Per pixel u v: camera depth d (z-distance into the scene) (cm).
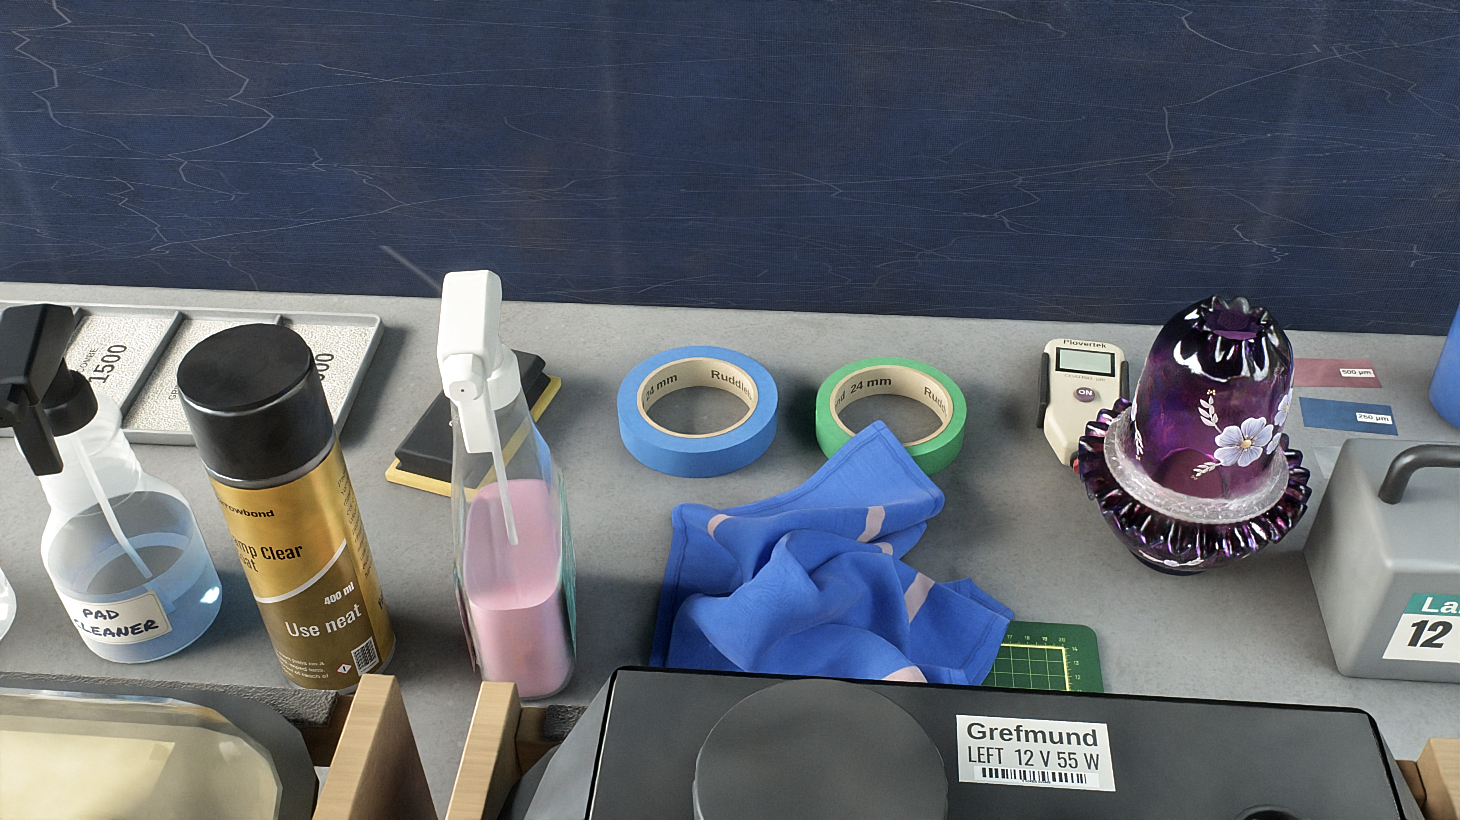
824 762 42.5
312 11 102.5
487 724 56.2
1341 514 79.2
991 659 79.8
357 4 101.8
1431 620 74.7
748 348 101.6
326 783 54.3
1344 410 95.3
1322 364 98.9
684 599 83.7
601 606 83.9
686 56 102.3
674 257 114.6
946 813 41.4
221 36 104.6
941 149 105.6
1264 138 102.4
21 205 116.9
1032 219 109.1
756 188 109.4
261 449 66.5
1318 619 82.0
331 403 97.3
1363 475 77.1
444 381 61.1
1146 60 99.3
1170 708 47.5
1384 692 78.1
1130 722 47.1
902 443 93.8
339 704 59.0
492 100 106.3
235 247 117.9
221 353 67.6
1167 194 106.4
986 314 115.7
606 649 81.5
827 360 100.4
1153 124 102.6
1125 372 95.1
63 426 71.8
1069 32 98.4
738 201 110.4
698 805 41.6
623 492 91.0
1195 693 78.3
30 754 52.7
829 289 115.4
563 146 108.4
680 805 45.1
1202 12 96.5
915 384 96.2
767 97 104.0
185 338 103.0
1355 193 104.6
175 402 97.7
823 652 76.8
